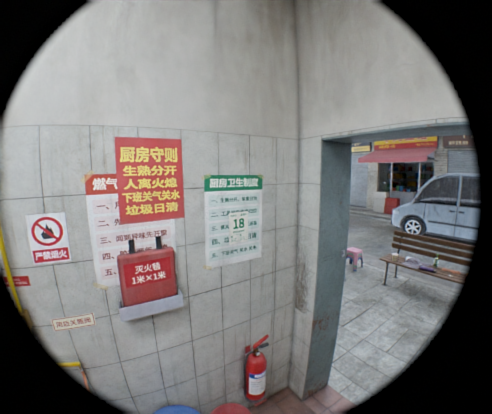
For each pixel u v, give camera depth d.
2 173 0.695
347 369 1.762
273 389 1.568
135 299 0.946
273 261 1.407
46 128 0.767
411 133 0.930
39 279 0.793
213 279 1.202
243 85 1.178
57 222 0.818
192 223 1.111
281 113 1.324
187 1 0.975
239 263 1.277
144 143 0.961
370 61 0.944
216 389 1.291
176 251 1.084
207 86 1.079
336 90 1.136
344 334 2.245
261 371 1.235
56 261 0.824
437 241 2.854
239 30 1.131
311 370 1.465
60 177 0.813
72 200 0.843
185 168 1.066
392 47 0.836
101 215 0.903
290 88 1.342
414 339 1.959
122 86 0.891
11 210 0.726
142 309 0.951
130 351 1.005
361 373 1.684
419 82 0.767
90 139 0.855
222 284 1.234
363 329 2.288
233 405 1.281
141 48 0.907
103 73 0.847
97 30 0.805
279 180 1.366
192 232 1.116
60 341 0.837
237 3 1.107
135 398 1.027
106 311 0.940
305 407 1.421
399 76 0.838
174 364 1.130
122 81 0.888
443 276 2.459
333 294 1.463
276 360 1.534
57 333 0.831
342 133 1.134
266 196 1.328
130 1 0.848
